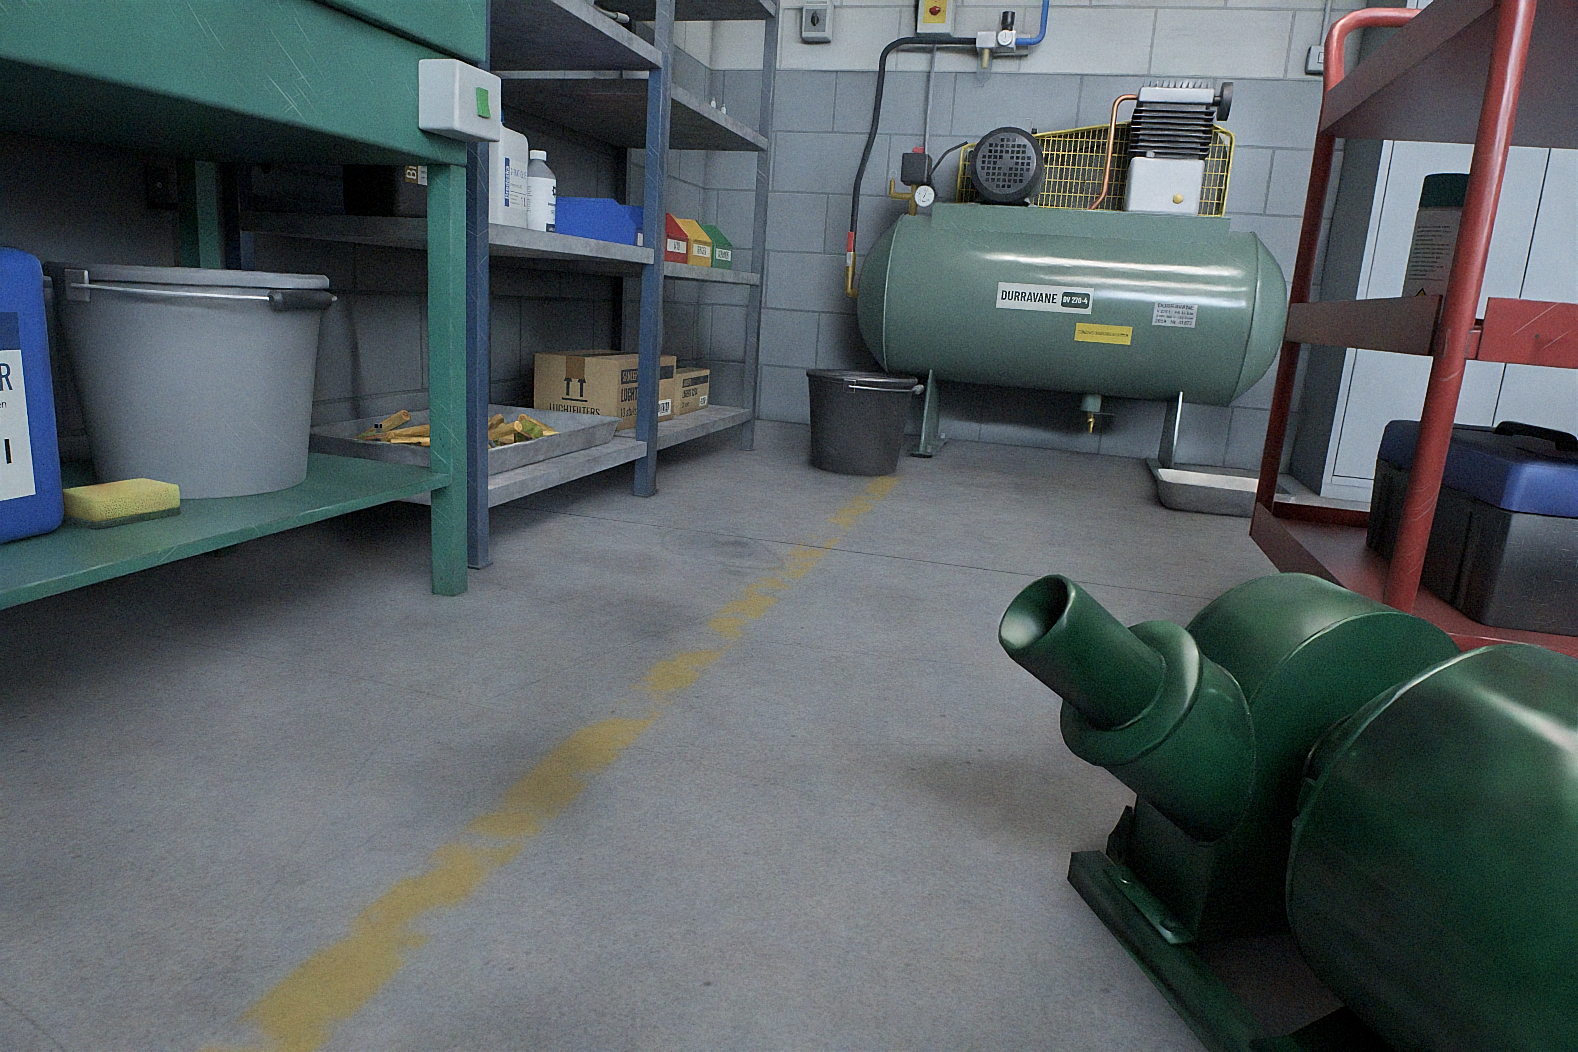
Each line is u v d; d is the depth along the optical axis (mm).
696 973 649
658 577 1545
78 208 1290
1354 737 539
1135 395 2886
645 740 983
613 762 933
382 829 791
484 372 1470
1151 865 729
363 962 635
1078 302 2713
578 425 2100
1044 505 2349
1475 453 1053
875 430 2548
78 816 772
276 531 1043
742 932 695
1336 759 541
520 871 748
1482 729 488
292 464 1188
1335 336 1179
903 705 1114
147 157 1379
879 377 2764
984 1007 634
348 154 1209
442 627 1259
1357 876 505
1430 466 863
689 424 2432
